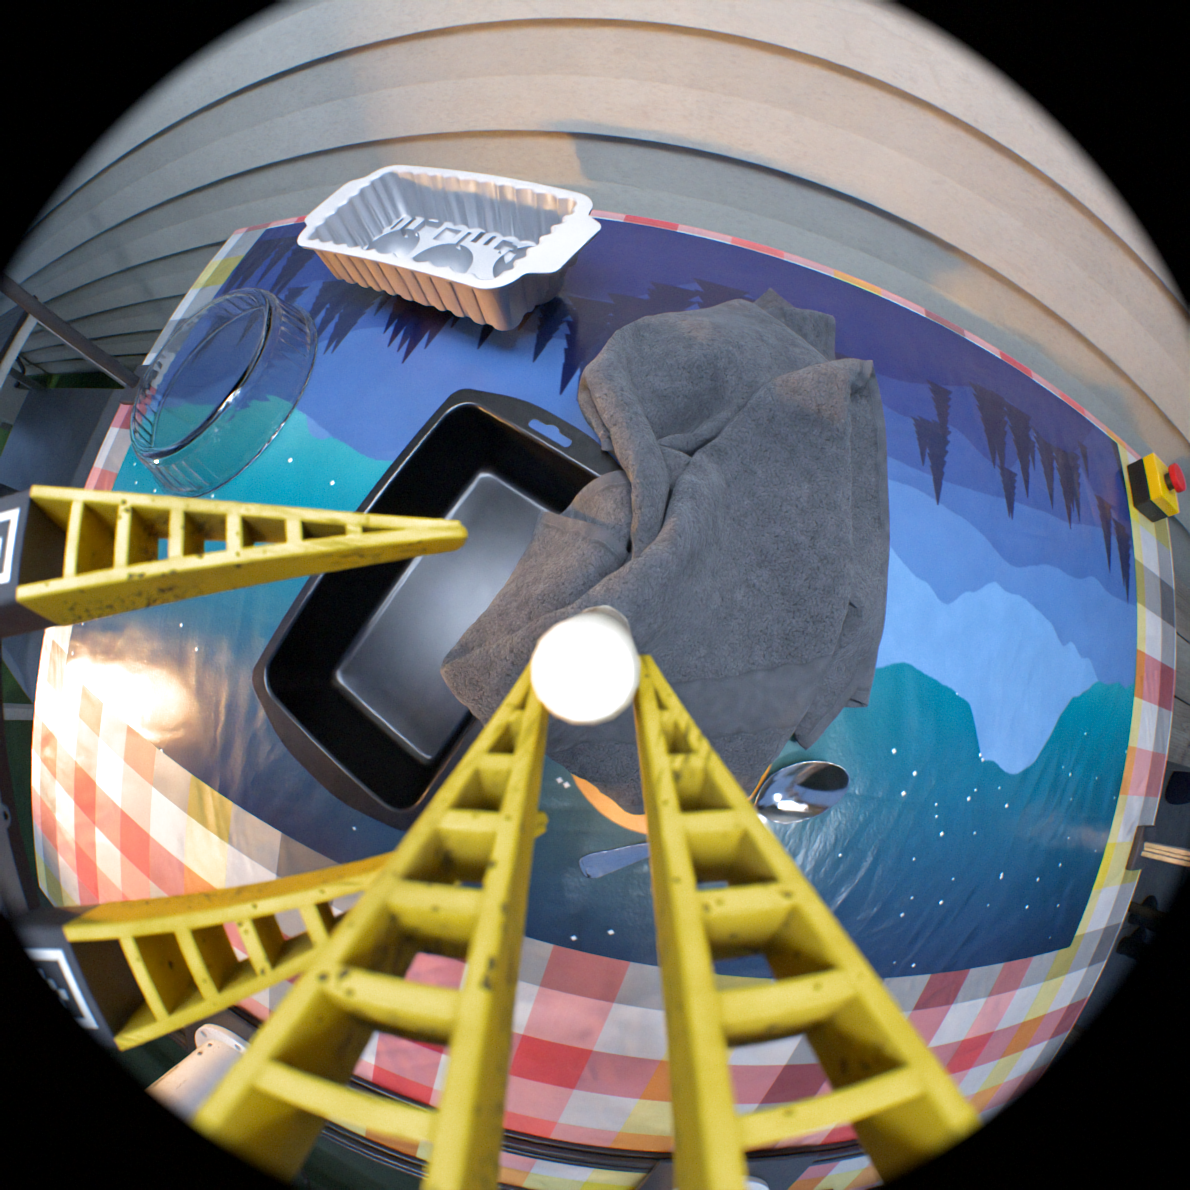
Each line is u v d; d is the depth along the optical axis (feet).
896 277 1.353
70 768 0.995
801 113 0.866
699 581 0.870
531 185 0.929
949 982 0.801
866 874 0.903
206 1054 0.617
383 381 1.191
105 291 2.297
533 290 0.997
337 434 1.164
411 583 1.070
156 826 0.963
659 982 0.877
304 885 0.201
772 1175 0.598
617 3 0.620
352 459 1.146
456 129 1.206
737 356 0.928
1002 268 1.010
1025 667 0.975
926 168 0.841
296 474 1.147
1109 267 0.668
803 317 1.105
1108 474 1.080
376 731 0.983
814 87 0.750
